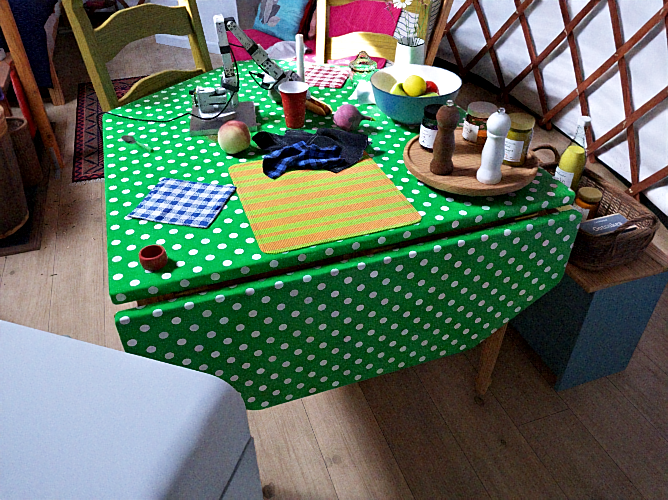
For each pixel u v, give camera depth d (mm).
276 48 3147
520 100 3416
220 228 1116
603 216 1526
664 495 1438
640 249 1484
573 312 1551
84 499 530
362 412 1649
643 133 2531
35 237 2354
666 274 1517
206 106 1492
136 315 963
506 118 1096
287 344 1133
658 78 2396
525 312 1777
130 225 1126
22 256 2268
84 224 2452
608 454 1534
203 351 1064
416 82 1448
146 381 645
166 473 557
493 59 3504
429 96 1444
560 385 1685
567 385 1700
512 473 1490
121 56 4310
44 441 581
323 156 1326
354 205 1178
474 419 1627
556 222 1198
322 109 1526
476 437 1579
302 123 1491
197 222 1123
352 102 1636
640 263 1496
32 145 2639
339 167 1307
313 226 1115
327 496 1440
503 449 1548
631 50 2548
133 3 5036
